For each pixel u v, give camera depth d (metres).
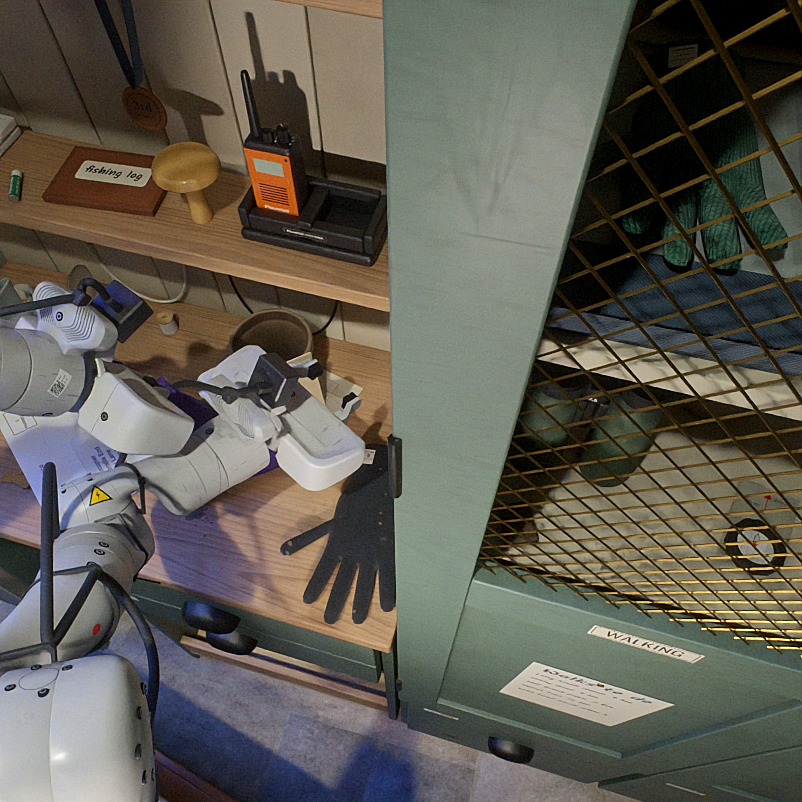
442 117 0.197
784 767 0.774
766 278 0.348
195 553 0.888
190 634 1.546
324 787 1.506
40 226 0.775
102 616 0.501
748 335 0.329
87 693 0.352
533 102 0.186
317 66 0.678
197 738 1.552
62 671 0.365
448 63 0.183
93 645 0.503
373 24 0.626
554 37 0.170
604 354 0.346
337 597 0.839
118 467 0.672
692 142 0.193
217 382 0.702
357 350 1.059
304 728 1.566
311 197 0.731
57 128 0.851
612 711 0.813
